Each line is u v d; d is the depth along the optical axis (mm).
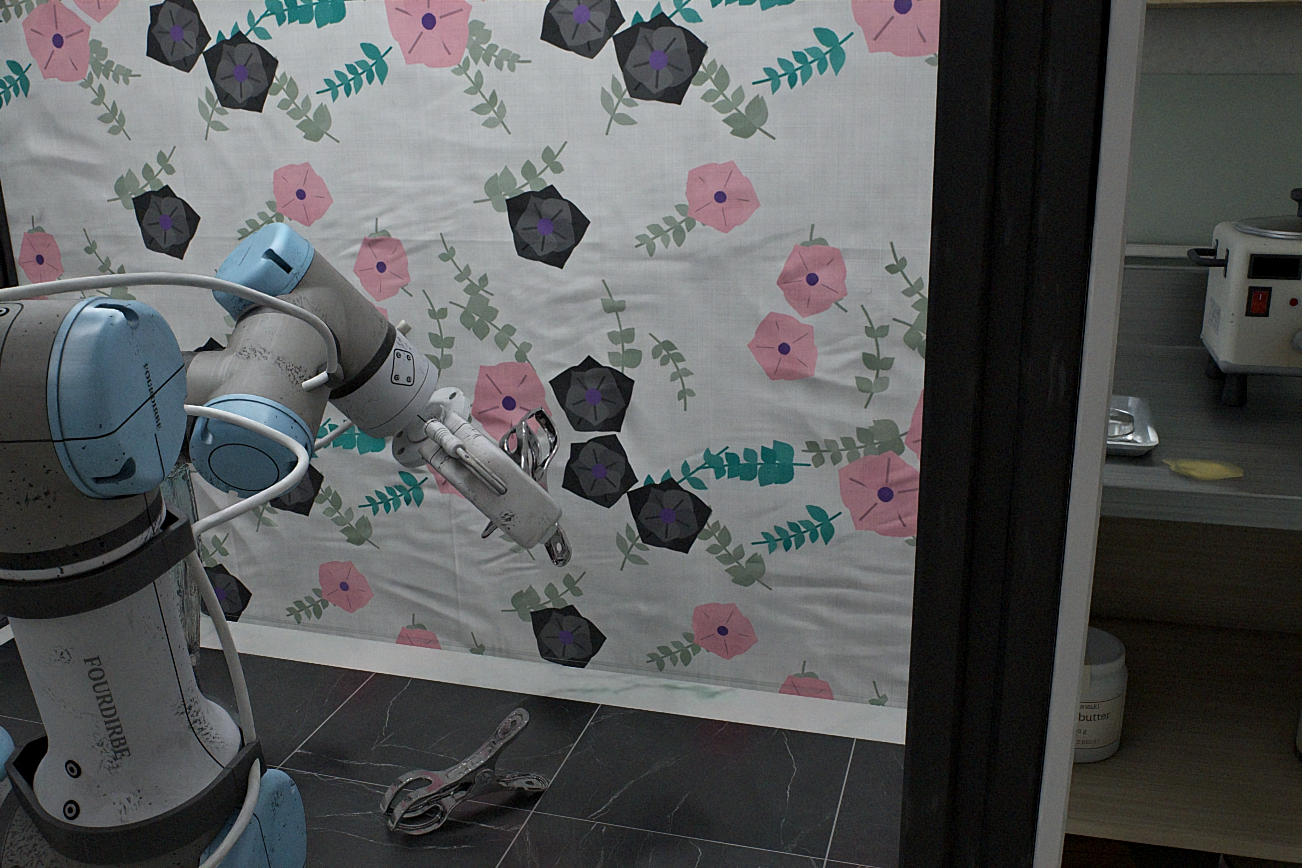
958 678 255
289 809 568
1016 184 227
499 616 1077
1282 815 1206
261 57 978
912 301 884
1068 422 231
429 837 835
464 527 1059
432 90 943
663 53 881
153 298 1083
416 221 982
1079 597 241
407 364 739
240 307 679
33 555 435
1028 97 222
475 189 958
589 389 982
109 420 413
